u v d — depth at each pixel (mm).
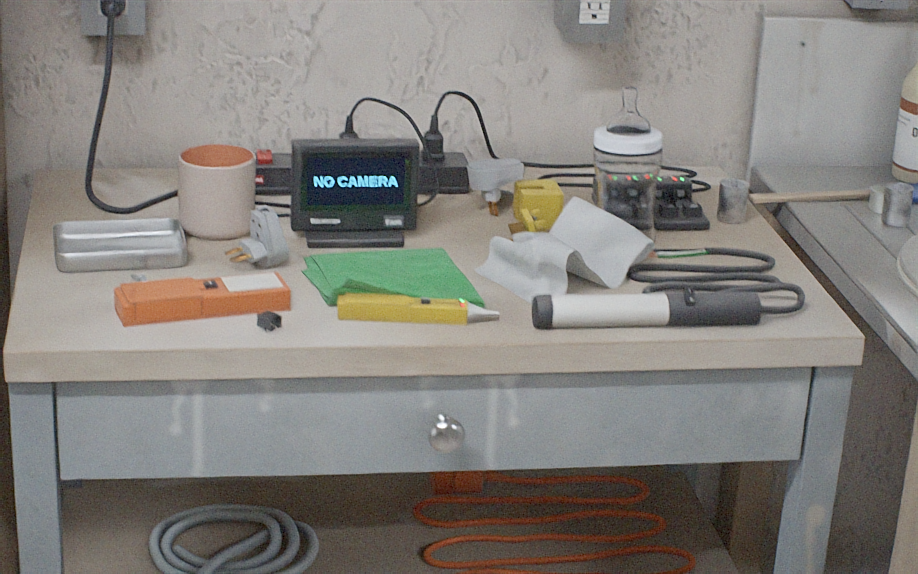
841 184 2152
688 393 1741
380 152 1868
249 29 2064
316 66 2093
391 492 2200
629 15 2126
